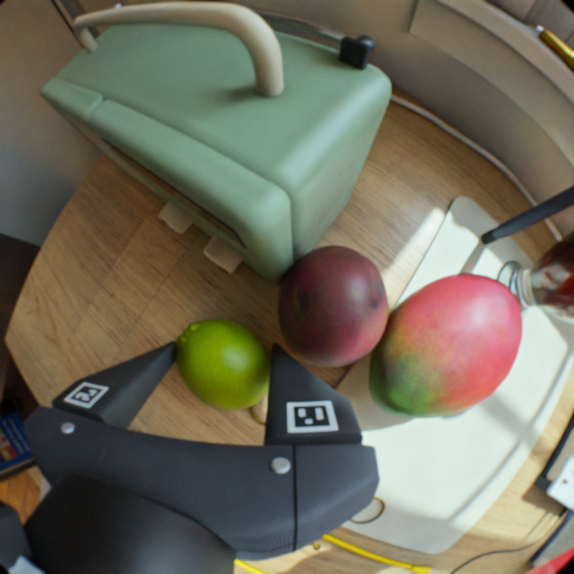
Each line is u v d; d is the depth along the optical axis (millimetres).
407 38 176
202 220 128
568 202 92
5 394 548
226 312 209
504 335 105
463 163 218
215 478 59
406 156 221
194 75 82
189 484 55
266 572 167
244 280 212
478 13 82
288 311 139
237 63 82
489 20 80
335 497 53
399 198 215
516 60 103
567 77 65
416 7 125
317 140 76
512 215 207
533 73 100
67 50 263
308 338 131
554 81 79
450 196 213
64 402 82
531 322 187
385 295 137
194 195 79
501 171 215
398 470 178
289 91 78
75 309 218
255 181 74
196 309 211
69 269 224
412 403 122
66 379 208
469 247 202
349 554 168
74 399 86
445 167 218
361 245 211
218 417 198
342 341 123
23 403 583
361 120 82
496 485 163
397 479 177
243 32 52
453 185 215
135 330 211
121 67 89
